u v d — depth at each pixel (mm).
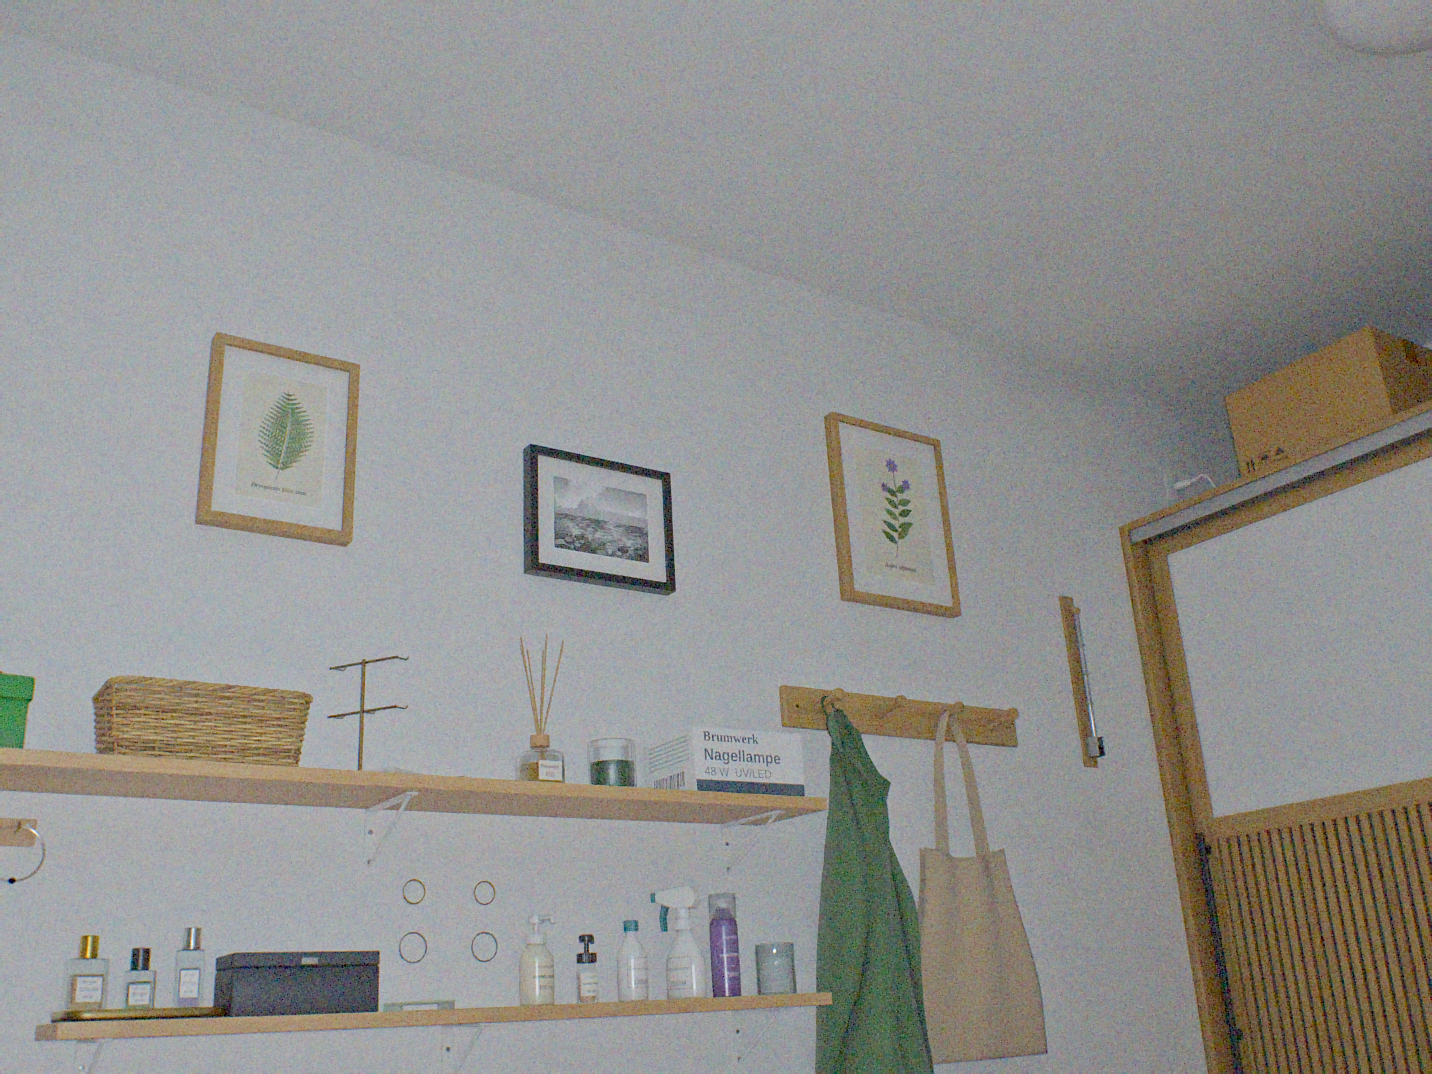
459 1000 1998
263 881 1890
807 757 2537
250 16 2080
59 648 1832
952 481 3038
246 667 1976
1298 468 2953
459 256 2444
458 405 2339
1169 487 3530
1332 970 2760
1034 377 3351
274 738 1795
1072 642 3089
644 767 2298
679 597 2484
